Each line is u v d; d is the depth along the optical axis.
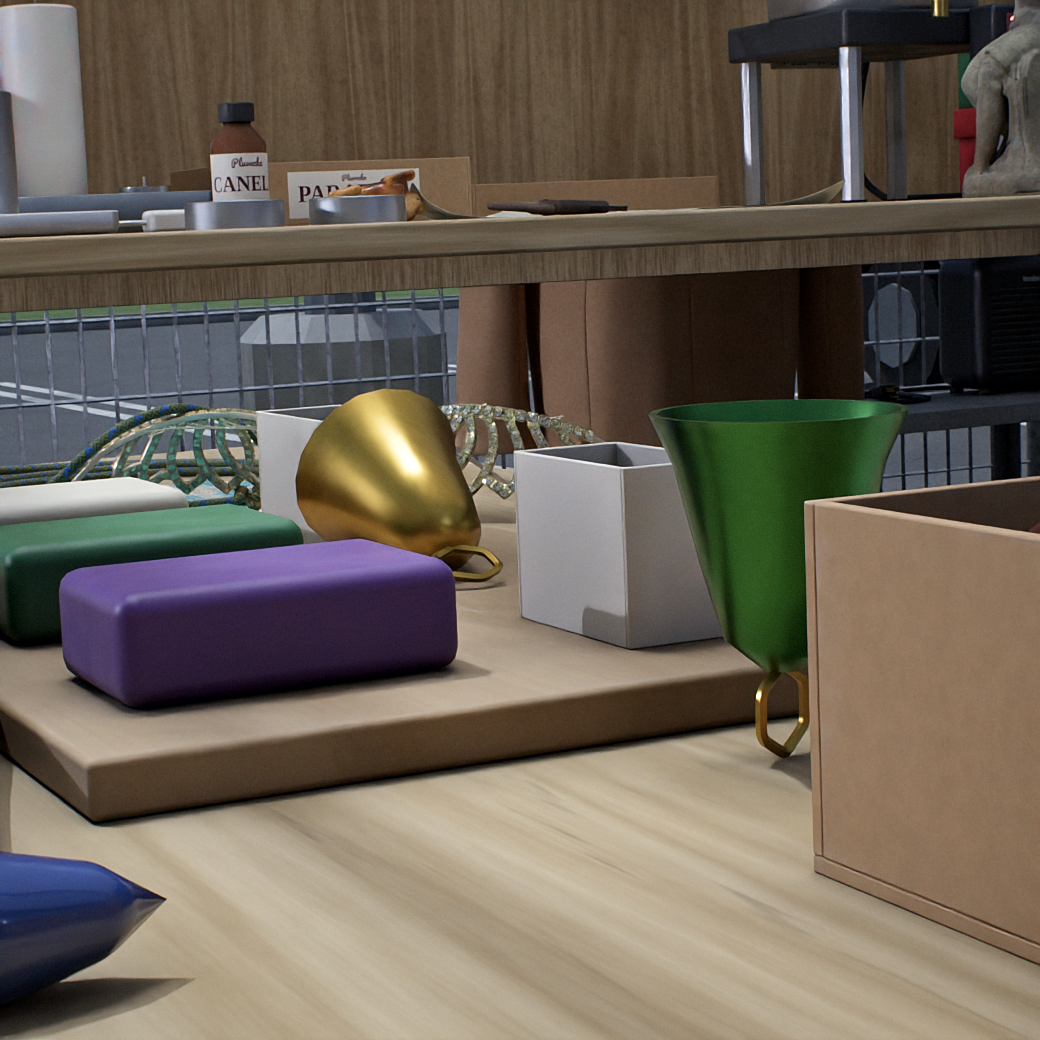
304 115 2.080
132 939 0.352
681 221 1.460
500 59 2.159
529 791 0.433
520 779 0.443
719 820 0.407
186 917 0.362
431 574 0.486
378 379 3.713
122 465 0.855
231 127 1.484
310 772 0.440
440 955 0.338
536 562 0.544
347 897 0.370
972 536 0.326
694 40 2.248
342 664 0.479
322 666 0.477
